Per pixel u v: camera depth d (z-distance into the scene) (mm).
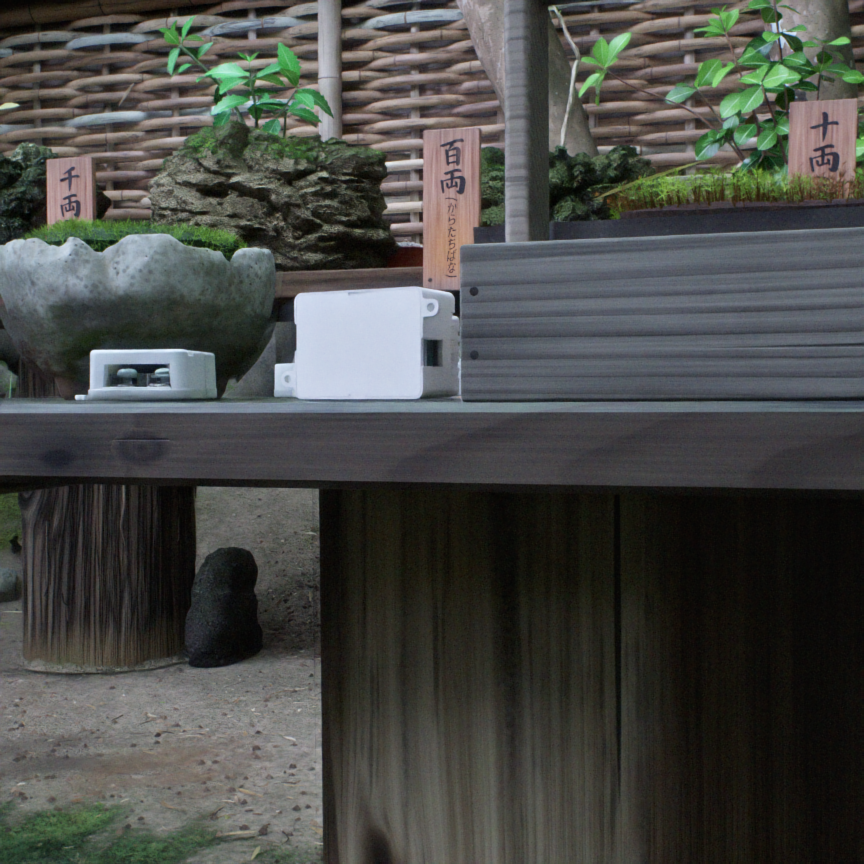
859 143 1802
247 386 3419
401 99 3425
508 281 385
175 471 416
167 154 3700
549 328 382
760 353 363
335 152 2120
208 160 2068
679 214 574
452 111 3407
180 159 2125
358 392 446
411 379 434
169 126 3653
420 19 3398
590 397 379
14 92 3822
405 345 435
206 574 2255
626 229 565
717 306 367
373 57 3464
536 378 384
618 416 369
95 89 3771
